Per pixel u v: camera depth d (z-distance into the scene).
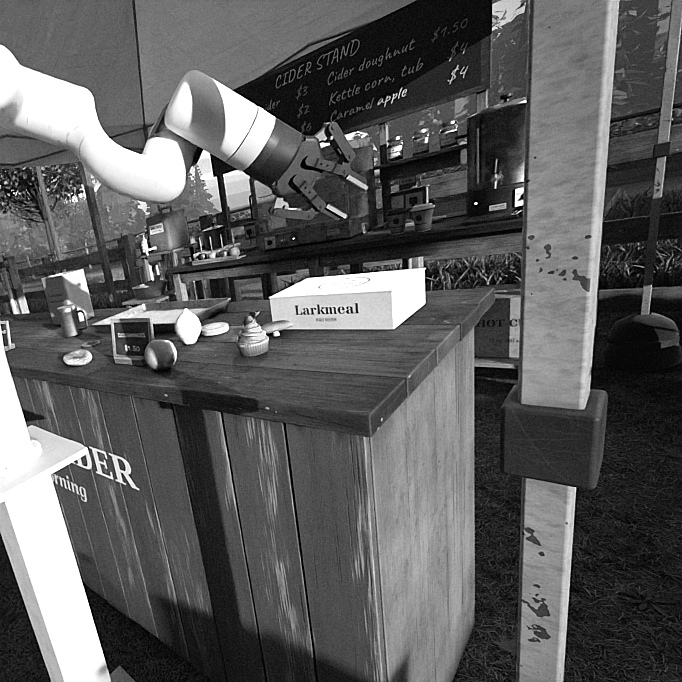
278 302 1.025
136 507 1.189
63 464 0.785
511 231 1.937
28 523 0.823
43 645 0.945
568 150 0.255
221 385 0.803
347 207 2.517
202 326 1.189
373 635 0.758
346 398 0.642
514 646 1.137
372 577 0.720
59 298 1.818
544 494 0.322
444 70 2.334
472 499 1.095
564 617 0.342
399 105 2.522
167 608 1.252
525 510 0.334
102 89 3.276
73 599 0.901
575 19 0.237
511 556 1.370
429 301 0.982
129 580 1.368
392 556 0.757
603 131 0.244
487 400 2.227
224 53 3.009
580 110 0.247
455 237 2.087
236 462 0.857
